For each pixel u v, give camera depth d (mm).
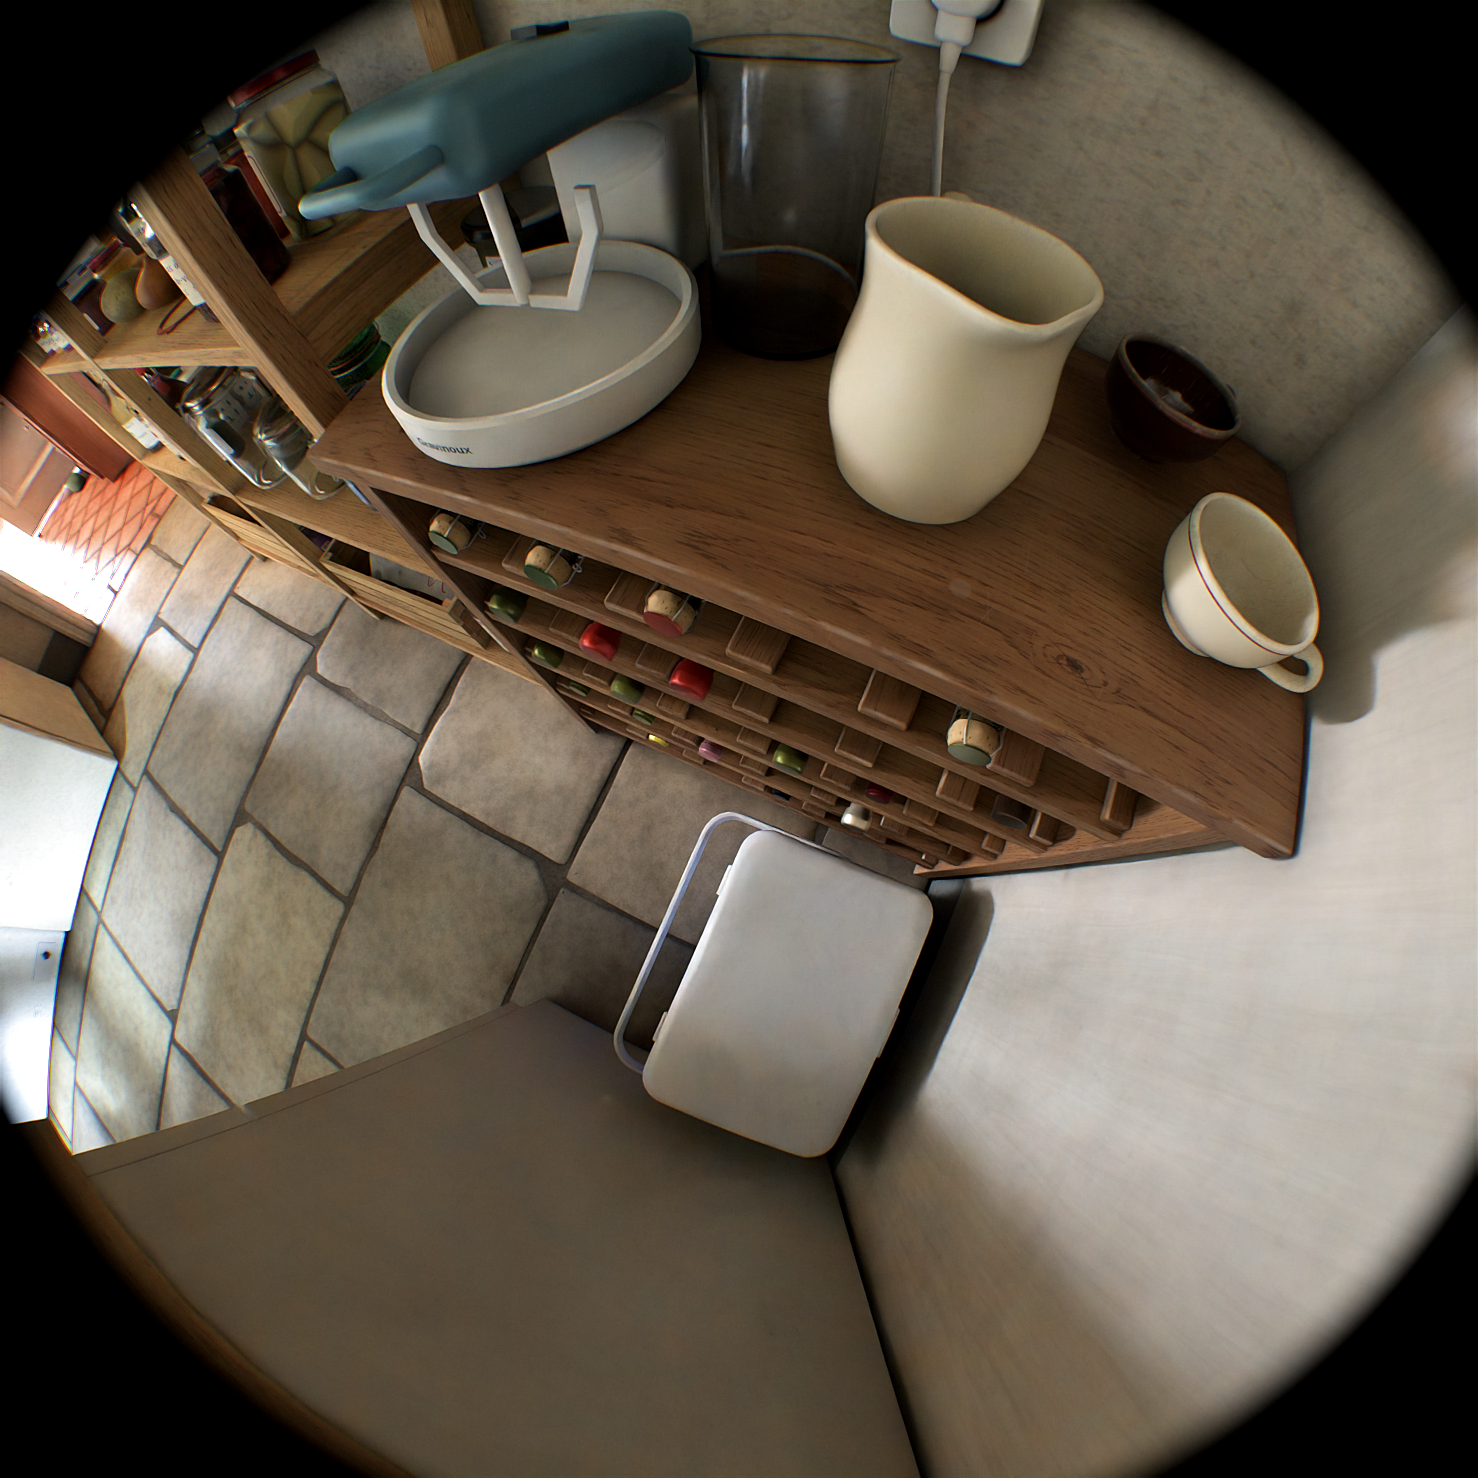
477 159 133
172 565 1197
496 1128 457
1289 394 255
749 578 267
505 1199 356
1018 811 459
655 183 245
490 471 288
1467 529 135
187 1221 143
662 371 267
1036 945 512
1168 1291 154
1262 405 279
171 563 1199
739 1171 589
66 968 842
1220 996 249
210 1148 207
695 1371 239
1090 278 155
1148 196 198
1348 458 238
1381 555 205
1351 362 199
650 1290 316
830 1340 308
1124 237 233
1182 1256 163
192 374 527
